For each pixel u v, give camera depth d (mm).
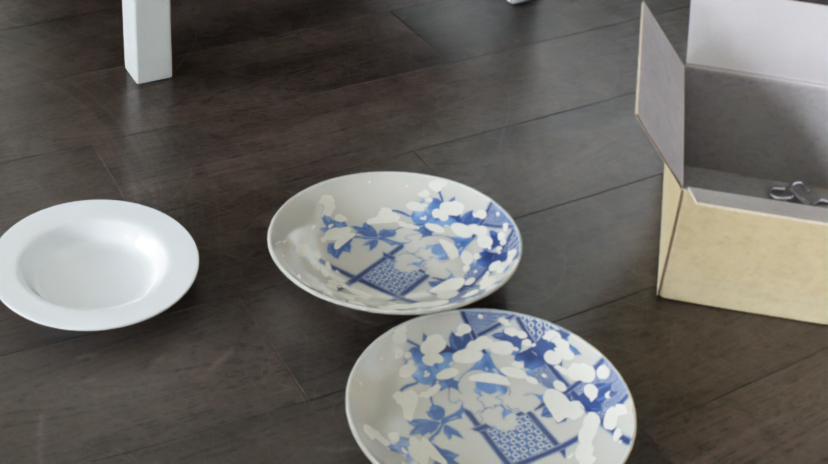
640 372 1321
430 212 1586
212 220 1644
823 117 1525
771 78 1537
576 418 1253
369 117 1830
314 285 1459
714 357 1324
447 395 1311
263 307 1485
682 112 1482
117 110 1898
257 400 1351
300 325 1452
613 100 1817
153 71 1954
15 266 1534
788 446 1188
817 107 1523
